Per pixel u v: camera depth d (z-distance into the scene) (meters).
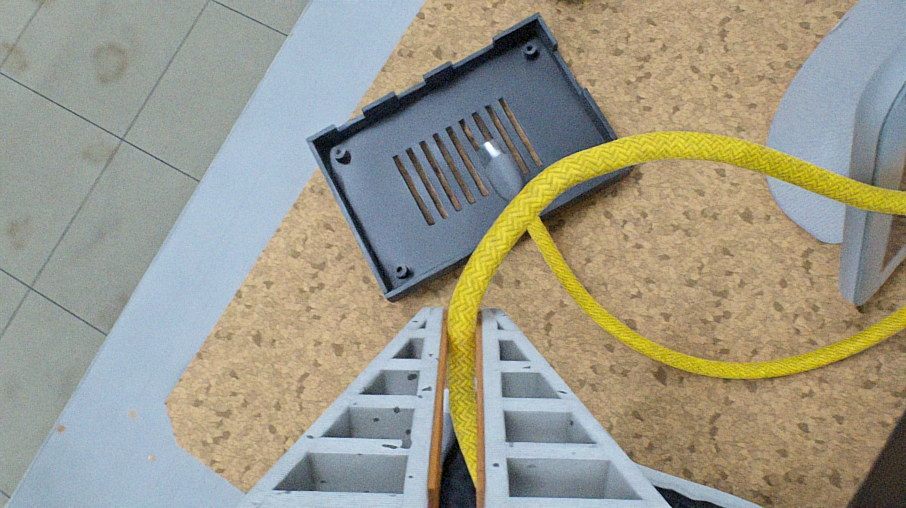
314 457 0.100
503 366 0.122
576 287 0.241
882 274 0.219
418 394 0.113
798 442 0.237
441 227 0.262
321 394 0.260
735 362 0.245
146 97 1.201
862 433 0.236
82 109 1.212
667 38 0.270
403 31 0.288
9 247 1.179
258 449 0.259
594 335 0.252
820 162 0.227
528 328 0.256
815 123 0.228
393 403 0.111
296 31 0.294
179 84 1.198
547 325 0.255
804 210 0.242
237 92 1.182
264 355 0.265
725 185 0.257
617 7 0.275
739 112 0.261
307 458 0.100
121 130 1.195
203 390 0.266
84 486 0.268
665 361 0.242
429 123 0.270
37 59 1.242
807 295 0.246
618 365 0.249
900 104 0.139
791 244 0.250
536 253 0.260
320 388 0.260
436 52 0.280
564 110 0.265
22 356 1.139
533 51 0.266
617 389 0.248
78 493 0.267
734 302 0.249
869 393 0.238
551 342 0.254
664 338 0.249
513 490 0.102
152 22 1.228
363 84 0.285
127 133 1.193
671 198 0.258
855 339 0.230
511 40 0.268
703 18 0.270
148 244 1.149
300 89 0.288
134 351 0.276
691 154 0.140
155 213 1.158
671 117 0.264
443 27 0.282
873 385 0.238
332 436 0.107
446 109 0.271
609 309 0.253
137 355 0.275
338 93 0.286
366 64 0.287
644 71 0.269
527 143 0.269
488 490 0.092
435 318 0.139
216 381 0.266
